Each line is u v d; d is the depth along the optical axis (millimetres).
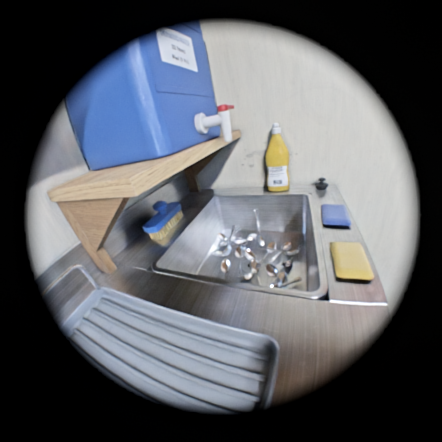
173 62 272
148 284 338
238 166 672
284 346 202
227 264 552
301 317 230
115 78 226
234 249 623
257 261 551
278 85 489
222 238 688
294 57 433
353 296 237
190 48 316
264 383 166
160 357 208
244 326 236
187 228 506
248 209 658
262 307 256
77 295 335
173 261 448
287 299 259
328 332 203
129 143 281
